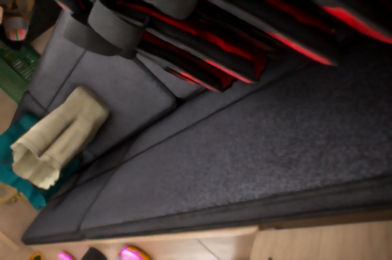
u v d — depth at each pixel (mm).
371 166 301
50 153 1009
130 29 213
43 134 1025
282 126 458
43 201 1489
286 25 213
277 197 384
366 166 305
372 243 299
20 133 1511
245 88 687
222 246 562
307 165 365
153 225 638
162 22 278
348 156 326
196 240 603
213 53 283
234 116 619
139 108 1098
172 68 330
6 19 1159
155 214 619
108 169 1254
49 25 1267
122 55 370
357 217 349
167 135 921
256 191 416
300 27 214
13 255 1800
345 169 322
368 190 306
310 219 392
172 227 602
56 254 1532
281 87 548
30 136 1003
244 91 682
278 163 409
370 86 370
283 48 671
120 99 1116
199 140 676
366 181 300
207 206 494
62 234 1125
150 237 686
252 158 464
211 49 283
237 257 559
